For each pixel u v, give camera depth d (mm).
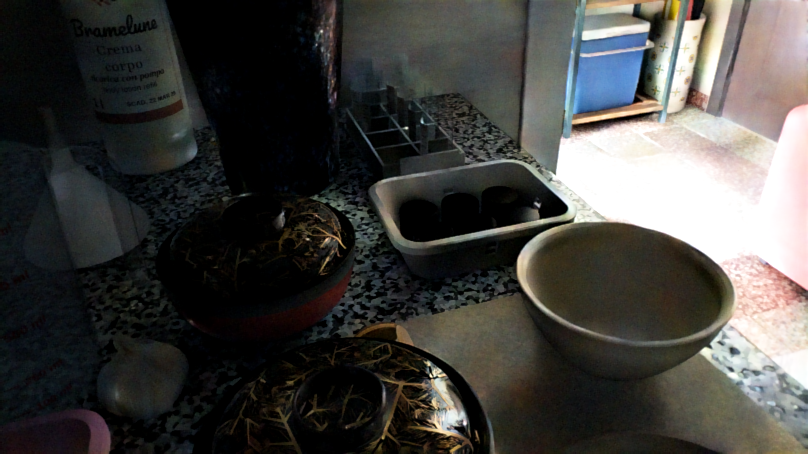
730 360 401
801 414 363
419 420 263
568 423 357
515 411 365
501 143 701
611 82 2892
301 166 579
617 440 312
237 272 371
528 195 540
